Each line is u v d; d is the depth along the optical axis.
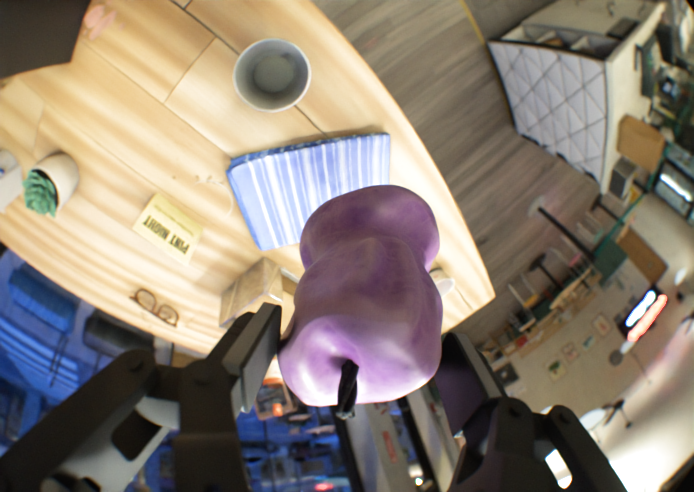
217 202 0.347
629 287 3.091
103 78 0.179
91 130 0.213
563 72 0.681
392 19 0.954
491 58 1.141
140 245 0.354
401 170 0.383
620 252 3.321
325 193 0.369
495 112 1.415
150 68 0.200
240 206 0.343
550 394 3.556
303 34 0.228
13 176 0.161
